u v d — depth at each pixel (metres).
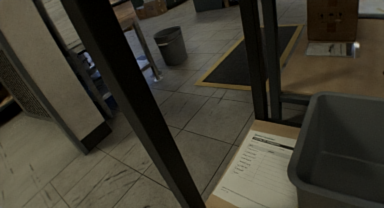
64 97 1.075
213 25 2.763
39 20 0.909
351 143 0.507
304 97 0.811
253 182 0.568
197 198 0.450
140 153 1.098
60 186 1.052
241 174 0.600
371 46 0.949
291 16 2.230
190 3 5.091
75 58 1.215
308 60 1.005
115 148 1.192
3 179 1.243
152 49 2.642
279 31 1.943
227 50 1.913
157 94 1.592
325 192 0.303
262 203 0.513
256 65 0.629
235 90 1.332
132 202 0.858
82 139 1.189
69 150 1.305
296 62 1.021
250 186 0.561
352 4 0.929
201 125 1.144
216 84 1.458
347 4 0.943
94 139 1.252
